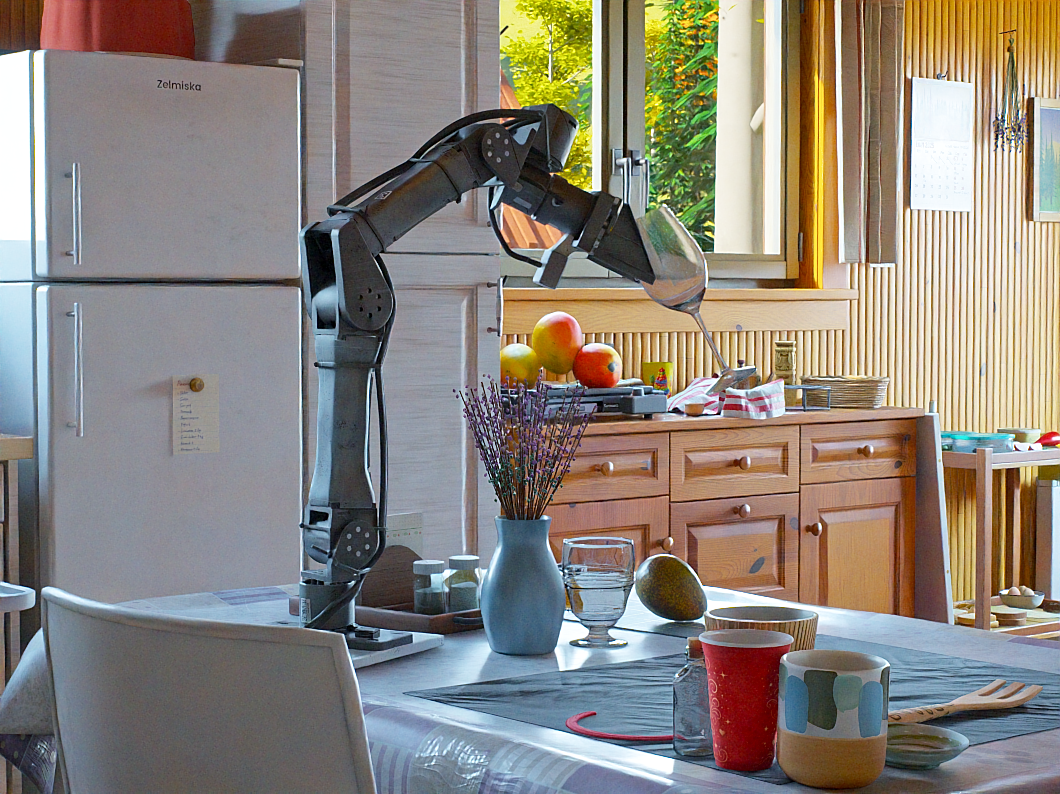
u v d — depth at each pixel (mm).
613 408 4980
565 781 1743
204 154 3989
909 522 5560
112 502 3895
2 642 3799
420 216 2385
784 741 1724
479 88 4421
